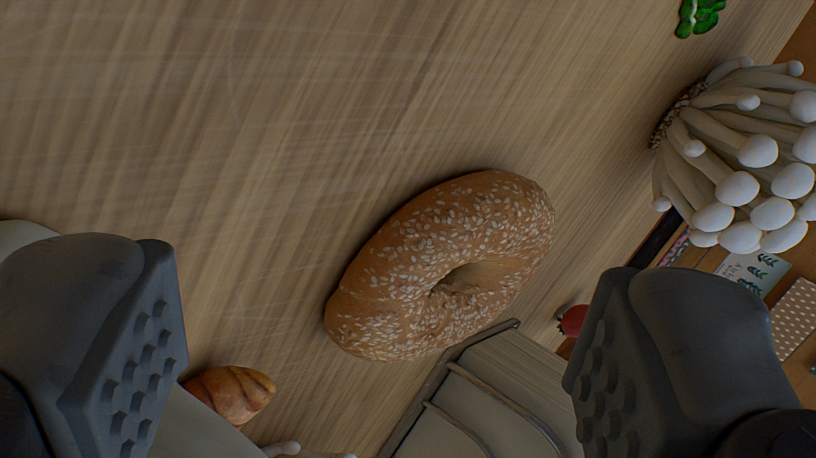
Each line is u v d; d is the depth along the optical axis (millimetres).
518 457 385
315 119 195
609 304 69
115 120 153
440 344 286
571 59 261
